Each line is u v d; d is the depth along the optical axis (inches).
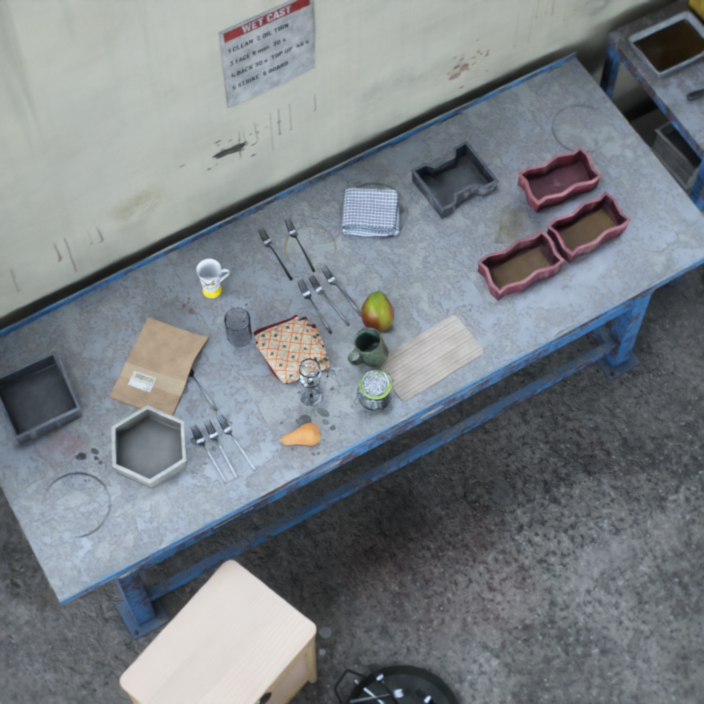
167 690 173.80
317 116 187.60
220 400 181.79
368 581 204.37
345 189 195.16
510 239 191.71
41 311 186.18
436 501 209.54
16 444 179.26
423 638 200.74
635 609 202.29
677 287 224.62
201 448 178.99
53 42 150.31
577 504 209.20
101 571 172.12
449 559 205.73
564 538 206.97
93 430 180.06
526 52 201.37
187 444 179.22
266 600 178.73
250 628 177.18
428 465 211.96
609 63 208.69
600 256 190.57
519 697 196.99
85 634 201.03
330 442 179.28
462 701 196.82
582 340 220.67
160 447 178.80
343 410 181.14
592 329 200.43
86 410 181.25
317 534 207.44
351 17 174.05
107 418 180.77
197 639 176.58
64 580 171.62
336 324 186.34
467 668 198.83
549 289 188.44
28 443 179.32
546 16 196.39
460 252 190.87
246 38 166.75
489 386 217.40
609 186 195.31
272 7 164.73
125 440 179.22
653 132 227.77
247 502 174.82
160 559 185.79
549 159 197.19
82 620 201.92
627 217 190.14
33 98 155.81
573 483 210.61
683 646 199.86
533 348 183.61
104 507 175.65
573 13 199.32
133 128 169.50
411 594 203.51
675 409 215.62
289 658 175.53
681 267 189.62
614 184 195.45
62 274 186.13
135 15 153.68
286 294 188.25
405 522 208.17
